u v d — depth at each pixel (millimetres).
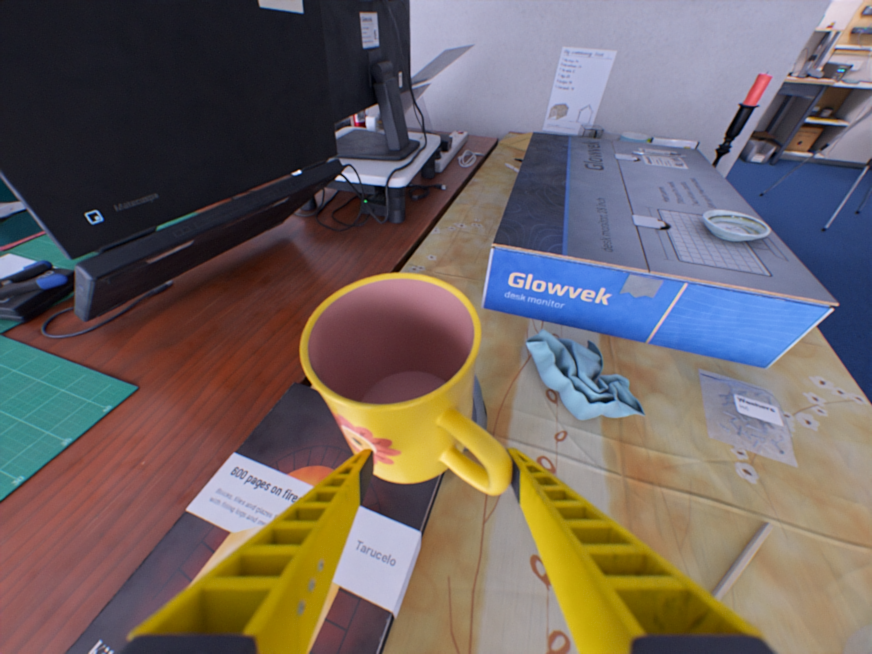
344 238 793
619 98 1411
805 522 378
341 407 143
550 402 485
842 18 3365
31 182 298
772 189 3202
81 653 251
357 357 217
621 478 408
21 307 546
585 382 445
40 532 342
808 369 543
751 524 375
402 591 298
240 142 444
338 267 704
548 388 503
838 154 3697
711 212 600
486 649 295
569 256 519
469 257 764
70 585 312
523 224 593
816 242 2450
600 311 563
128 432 424
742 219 593
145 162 364
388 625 303
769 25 1156
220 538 307
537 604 319
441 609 314
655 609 70
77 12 283
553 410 475
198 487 378
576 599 81
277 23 426
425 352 235
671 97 1355
